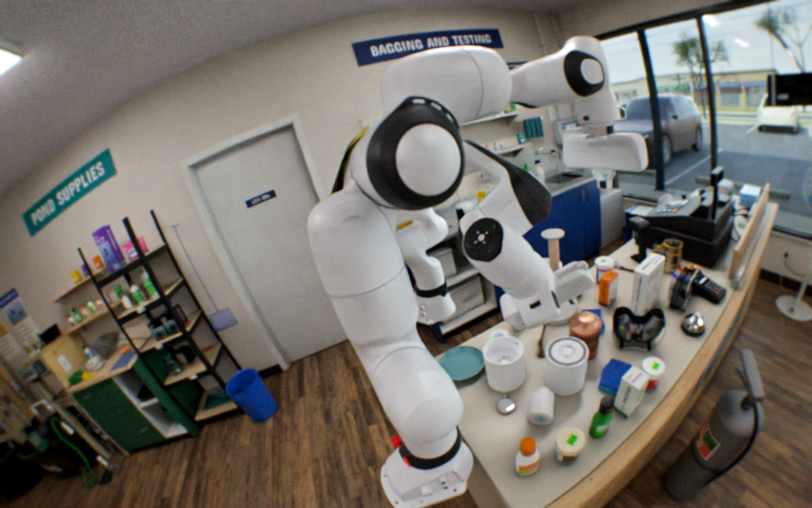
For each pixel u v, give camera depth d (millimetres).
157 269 1857
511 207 442
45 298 1429
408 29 1956
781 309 1009
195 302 2042
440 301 1087
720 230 760
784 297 1050
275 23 1486
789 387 653
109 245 1416
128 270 1437
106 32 676
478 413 675
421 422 325
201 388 2251
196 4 905
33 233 1261
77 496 1094
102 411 1434
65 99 851
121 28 724
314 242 317
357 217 303
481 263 400
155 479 1396
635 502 755
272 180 2078
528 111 2539
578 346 625
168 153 1659
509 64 2321
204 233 1935
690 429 889
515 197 437
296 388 2224
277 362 2451
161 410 1839
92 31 608
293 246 2287
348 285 318
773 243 1180
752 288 981
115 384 1447
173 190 1754
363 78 1990
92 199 1481
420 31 1990
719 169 650
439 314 1097
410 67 283
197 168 1840
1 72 367
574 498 391
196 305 2055
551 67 393
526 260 403
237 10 1144
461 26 2071
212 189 1930
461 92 301
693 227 804
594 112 439
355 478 1366
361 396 1984
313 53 1805
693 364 507
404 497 486
